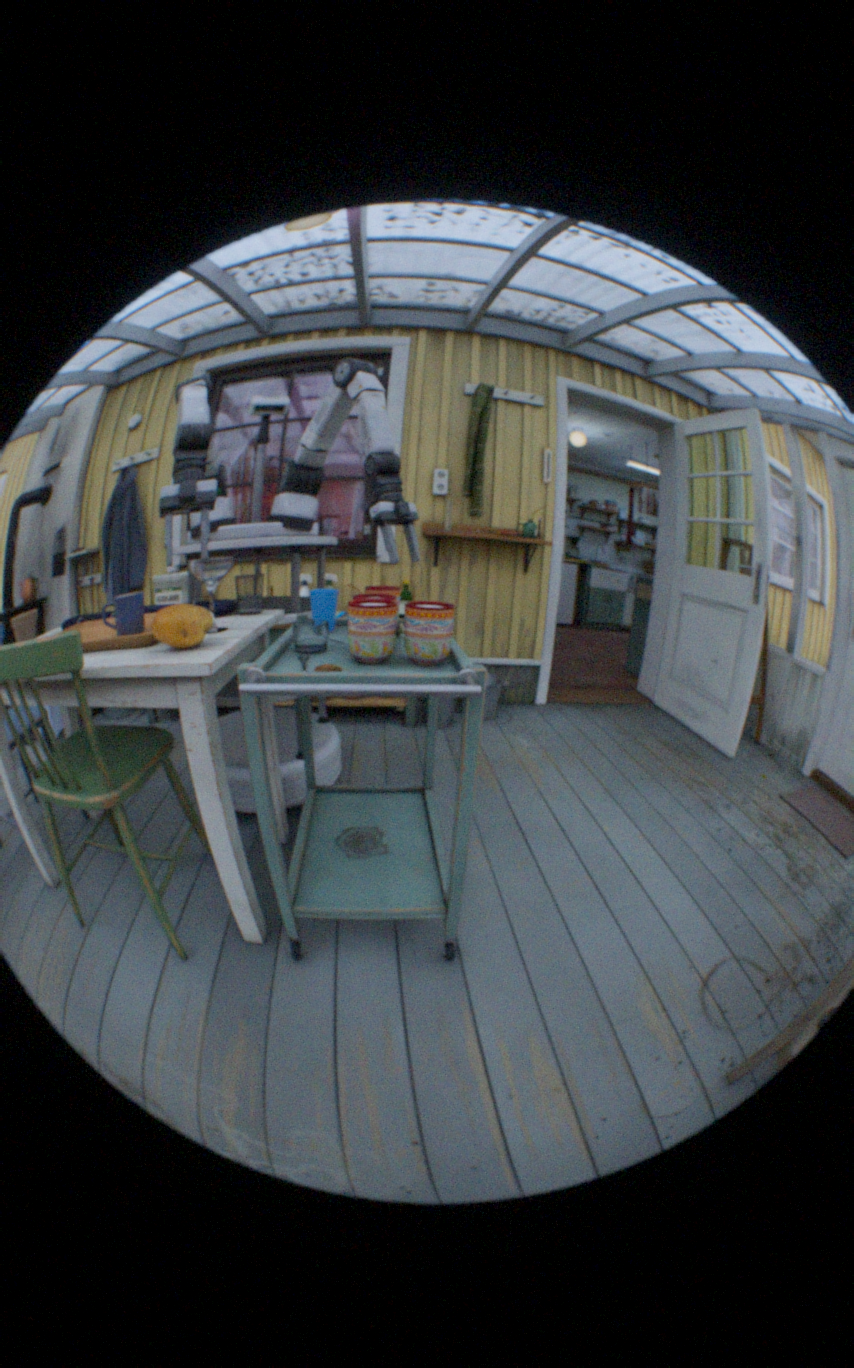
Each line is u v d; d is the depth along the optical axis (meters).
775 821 1.332
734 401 1.629
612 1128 0.352
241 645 0.732
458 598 2.301
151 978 0.634
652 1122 0.324
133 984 0.588
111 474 1.698
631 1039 0.599
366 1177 0.251
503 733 2.136
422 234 0.648
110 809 0.959
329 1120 0.413
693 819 1.415
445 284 1.218
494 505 2.139
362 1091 0.505
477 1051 0.623
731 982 0.670
